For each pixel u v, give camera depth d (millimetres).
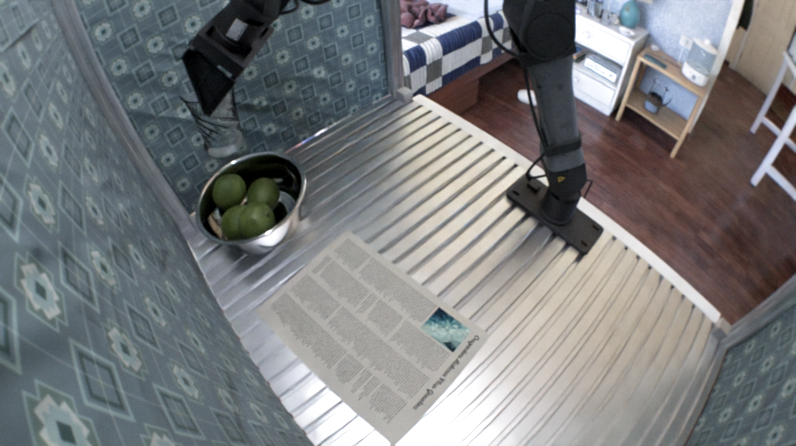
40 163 142
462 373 471
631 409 404
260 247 575
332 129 795
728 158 1786
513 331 511
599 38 1704
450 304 536
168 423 142
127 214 311
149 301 239
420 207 649
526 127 1941
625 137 1889
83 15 299
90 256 171
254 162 654
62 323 102
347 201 668
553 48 329
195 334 308
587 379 445
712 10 1213
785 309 288
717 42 1312
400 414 440
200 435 166
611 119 1994
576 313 509
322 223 638
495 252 586
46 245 118
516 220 622
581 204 640
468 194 662
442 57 1527
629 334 488
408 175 699
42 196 132
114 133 430
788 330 257
